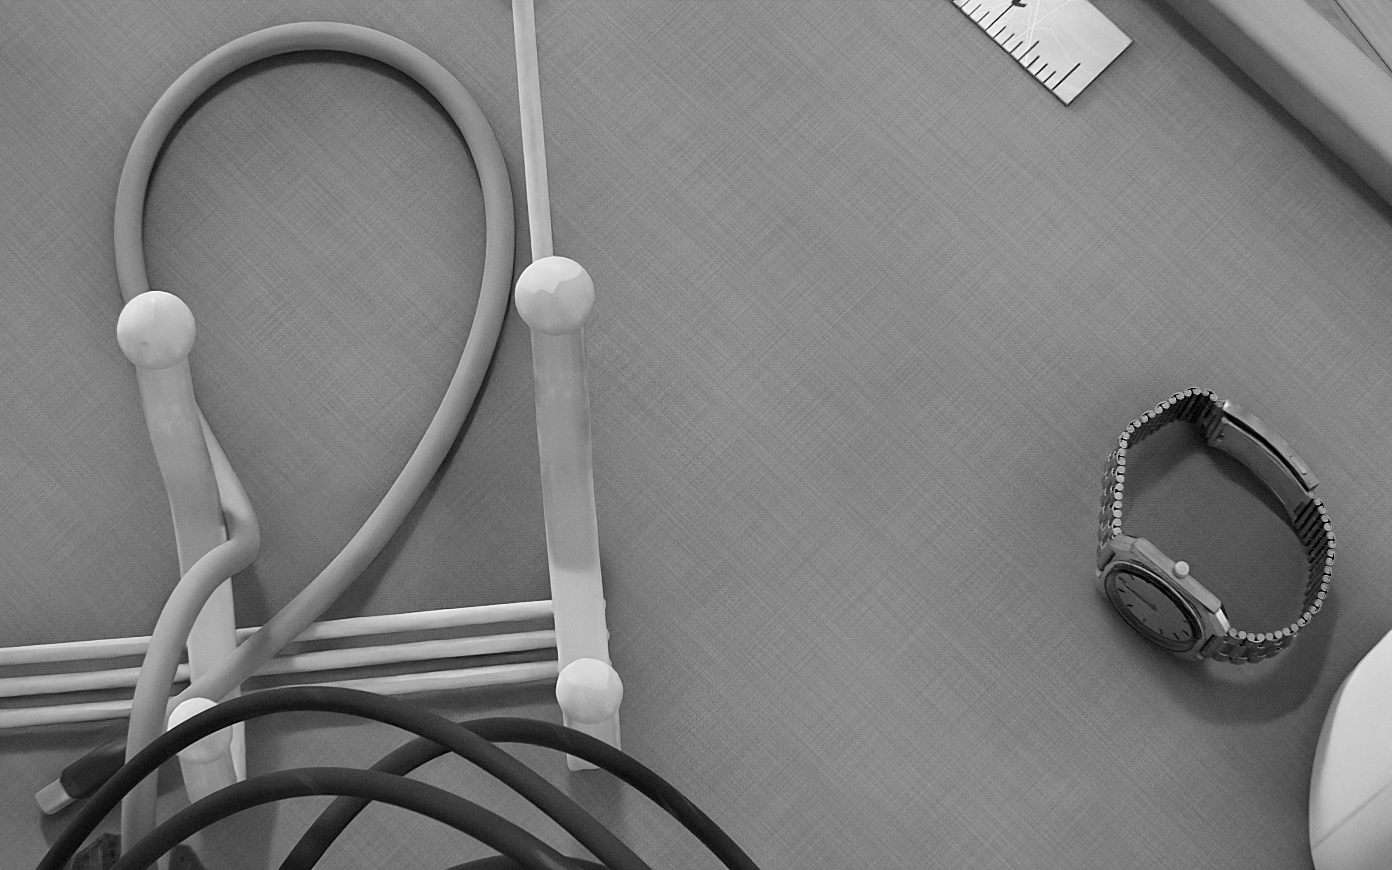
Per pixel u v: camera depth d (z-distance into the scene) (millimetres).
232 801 486
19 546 830
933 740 817
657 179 861
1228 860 808
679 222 857
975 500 835
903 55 872
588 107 867
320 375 844
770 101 868
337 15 875
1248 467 834
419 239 856
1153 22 875
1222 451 837
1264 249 856
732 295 851
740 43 873
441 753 520
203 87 862
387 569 829
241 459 838
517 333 848
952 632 825
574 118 866
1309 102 853
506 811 811
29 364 845
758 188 860
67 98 867
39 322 848
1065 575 829
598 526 833
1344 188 861
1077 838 809
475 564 830
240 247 855
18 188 860
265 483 836
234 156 862
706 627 825
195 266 853
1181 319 850
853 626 825
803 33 874
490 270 845
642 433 840
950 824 810
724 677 821
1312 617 808
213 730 496
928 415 842
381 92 868
